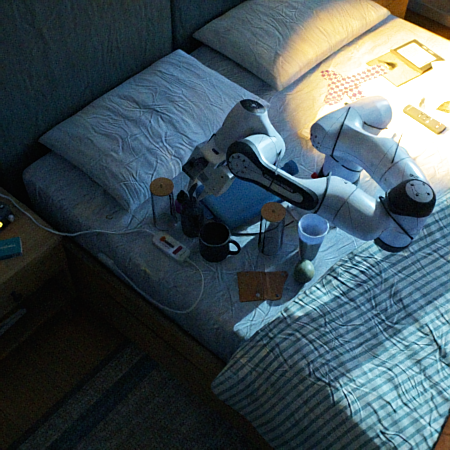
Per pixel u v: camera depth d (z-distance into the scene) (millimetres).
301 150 2204
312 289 1802
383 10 2567
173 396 2263
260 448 2102
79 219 2047
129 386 2285
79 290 2401
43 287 2331
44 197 2124
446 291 1792
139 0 2202
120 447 2155
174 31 2456
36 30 1934
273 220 1801
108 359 2350
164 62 2316
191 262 1913
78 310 2476
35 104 2093
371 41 2567
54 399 2261
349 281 1800
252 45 2387
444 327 1727
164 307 1952
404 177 1657
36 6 1889
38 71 2026
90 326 2435
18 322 2245
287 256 1943
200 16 2509
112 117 2123
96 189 2101
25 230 2040
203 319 1842
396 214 1560
